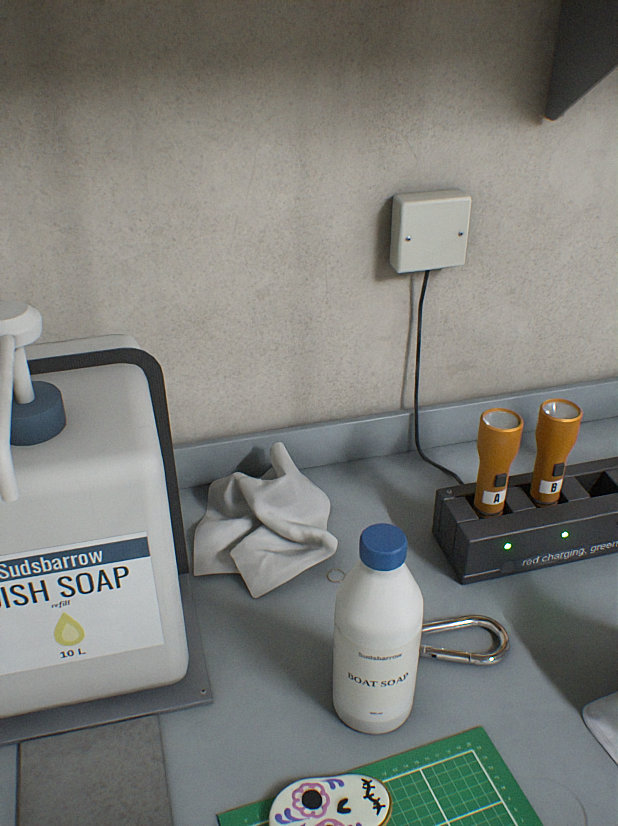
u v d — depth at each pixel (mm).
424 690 742
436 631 793
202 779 669
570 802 648
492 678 752
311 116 798
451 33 787
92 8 697
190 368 917
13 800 652
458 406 1027
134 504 606
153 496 610
